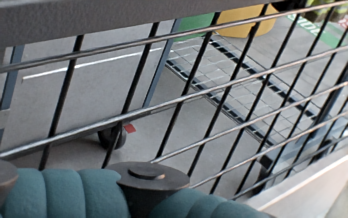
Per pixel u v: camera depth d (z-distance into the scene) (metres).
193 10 0.291
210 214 0.076
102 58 1.676
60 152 1.975
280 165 2.013
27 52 1.453
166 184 0.081
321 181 0.560
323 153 2.364
